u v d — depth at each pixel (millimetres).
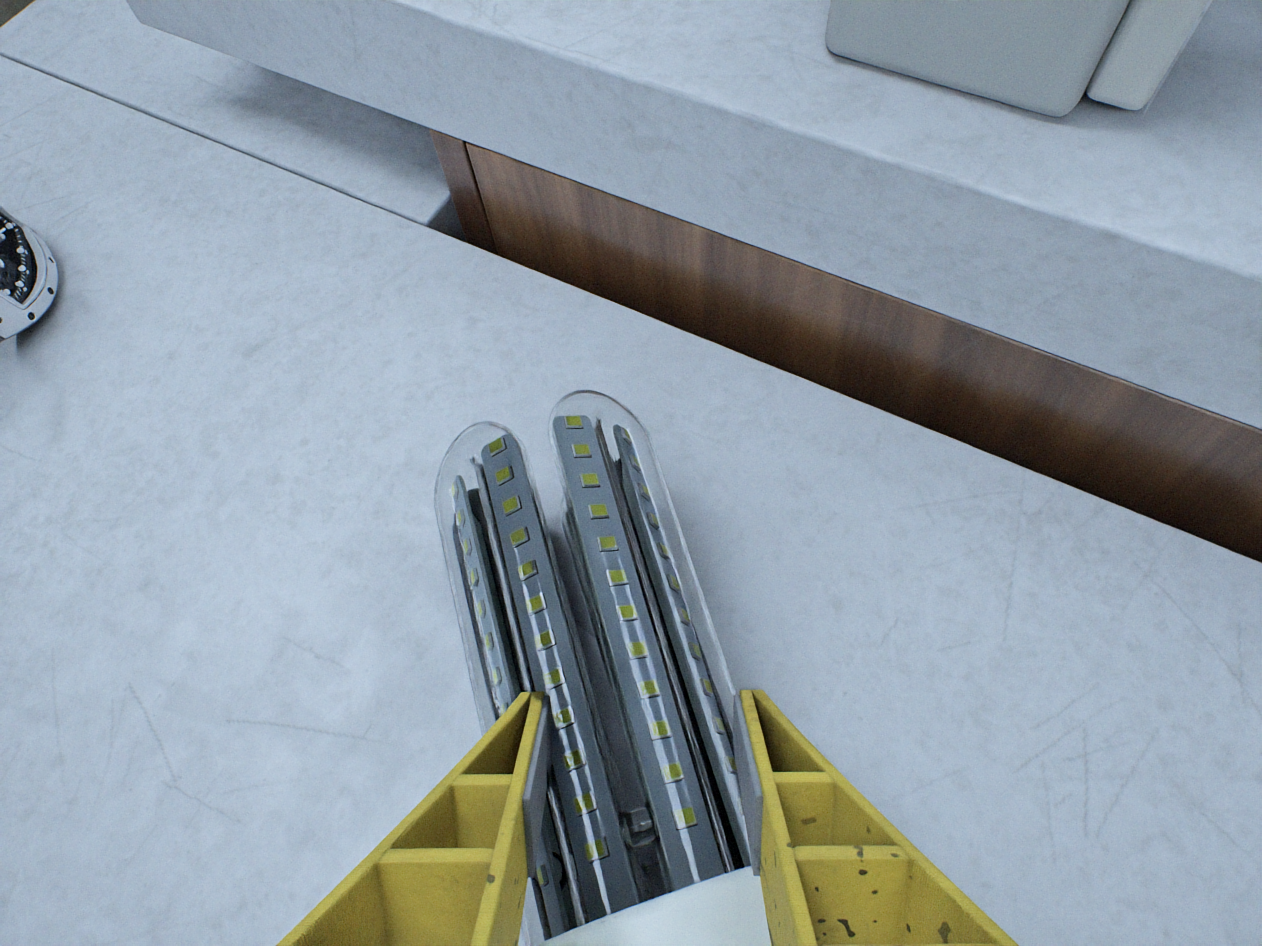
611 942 118
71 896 178
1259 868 168
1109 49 157
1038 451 220
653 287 246
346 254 258
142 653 202
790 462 216
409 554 210
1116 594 195
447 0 200
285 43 236
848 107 175
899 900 105
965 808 176
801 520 208
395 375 235
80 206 274
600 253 245
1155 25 149
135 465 226
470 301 246
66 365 244
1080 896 167
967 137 169
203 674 198
